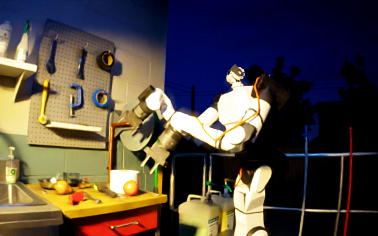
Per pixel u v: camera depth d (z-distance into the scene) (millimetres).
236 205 1174
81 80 1360
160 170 1932
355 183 7141
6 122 989
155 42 1953
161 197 1112
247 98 1050
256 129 903
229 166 10652
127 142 1493
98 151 1471
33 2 1077
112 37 1586
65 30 1256
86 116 1385
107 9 1542
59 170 1238
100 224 848
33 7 1082
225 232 1645
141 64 1815
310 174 8375
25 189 825
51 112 1195
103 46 1495
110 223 887
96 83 1451
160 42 2005
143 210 1041
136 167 1728
